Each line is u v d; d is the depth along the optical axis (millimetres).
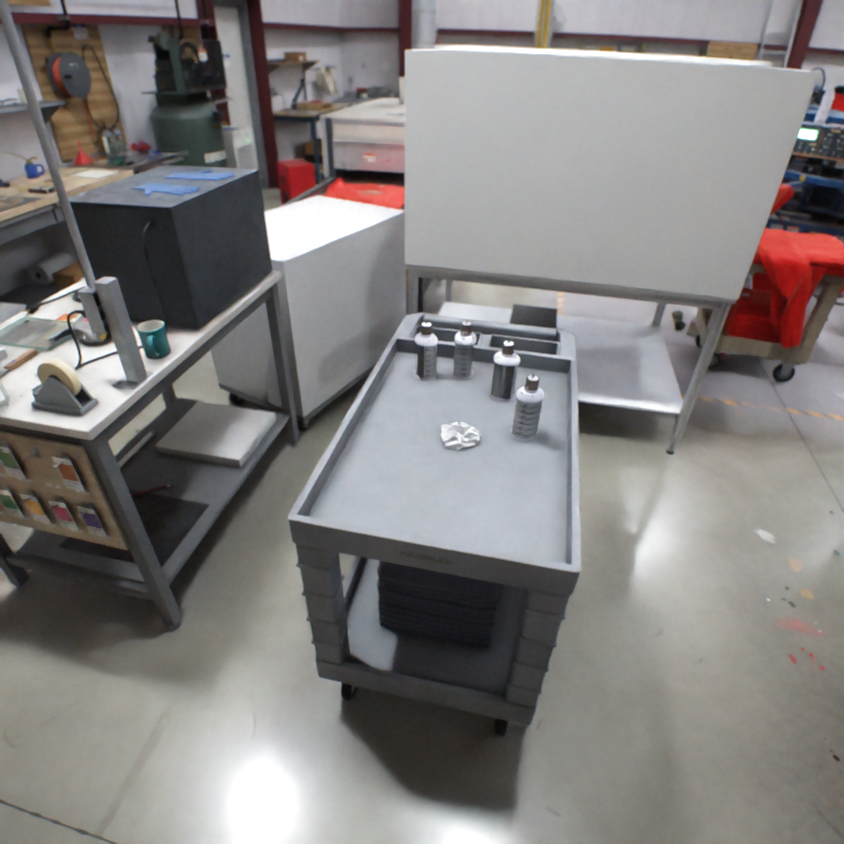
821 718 1645
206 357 3434
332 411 2972
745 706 1680
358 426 1532
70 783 1460
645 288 2254
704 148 1912
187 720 1618
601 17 7793
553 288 2360
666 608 1980
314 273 2415
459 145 2092
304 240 2453
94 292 1385
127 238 1619
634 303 4275
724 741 1592
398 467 1392
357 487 1328
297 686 1718
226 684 1715
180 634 1855
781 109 1789
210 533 2236
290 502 2395
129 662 1764
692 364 3489
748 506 2425
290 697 1688
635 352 3115
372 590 1760
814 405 3125
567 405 1638
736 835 1390
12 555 1887
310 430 2828
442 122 2057
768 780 1501
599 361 3018
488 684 1508
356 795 1466
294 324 2409
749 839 1382
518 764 1540
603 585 2062
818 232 4459
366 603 1719
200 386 3154
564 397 1676
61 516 1554
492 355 1815
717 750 1571
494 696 1430
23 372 1539
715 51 7551
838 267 2787
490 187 2159
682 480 2564
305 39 7562
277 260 2235
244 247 1958
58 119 3908
